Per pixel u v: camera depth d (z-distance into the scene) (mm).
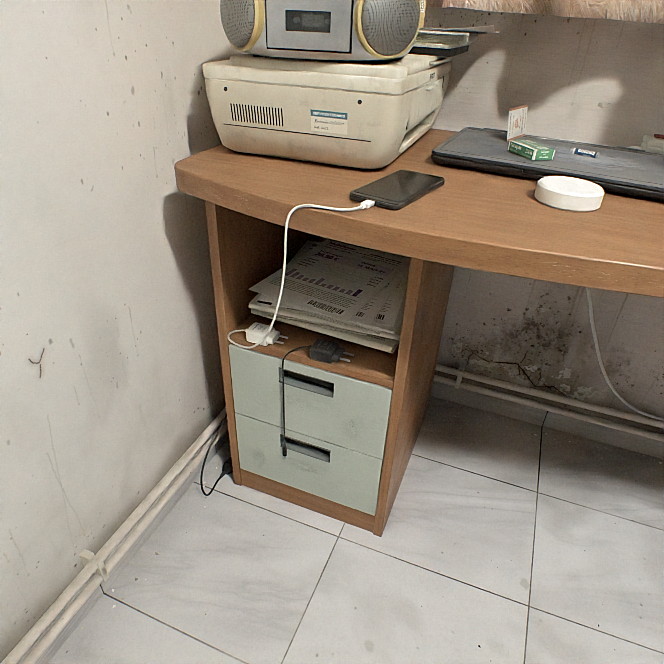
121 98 720
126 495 959
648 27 885
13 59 558
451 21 997
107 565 897
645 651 891
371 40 632
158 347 947
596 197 632
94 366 799
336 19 626
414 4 631
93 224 729
